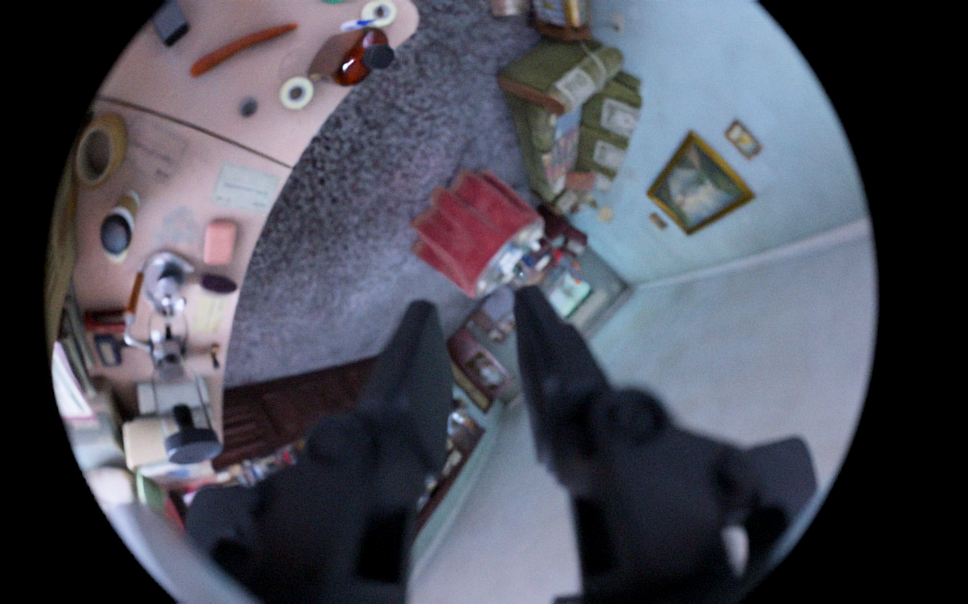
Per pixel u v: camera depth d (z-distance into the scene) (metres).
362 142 1.057
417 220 1.824
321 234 1.322
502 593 0.696
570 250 4.087
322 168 1.004
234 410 1.260
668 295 2.769
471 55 0.955
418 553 1.571
